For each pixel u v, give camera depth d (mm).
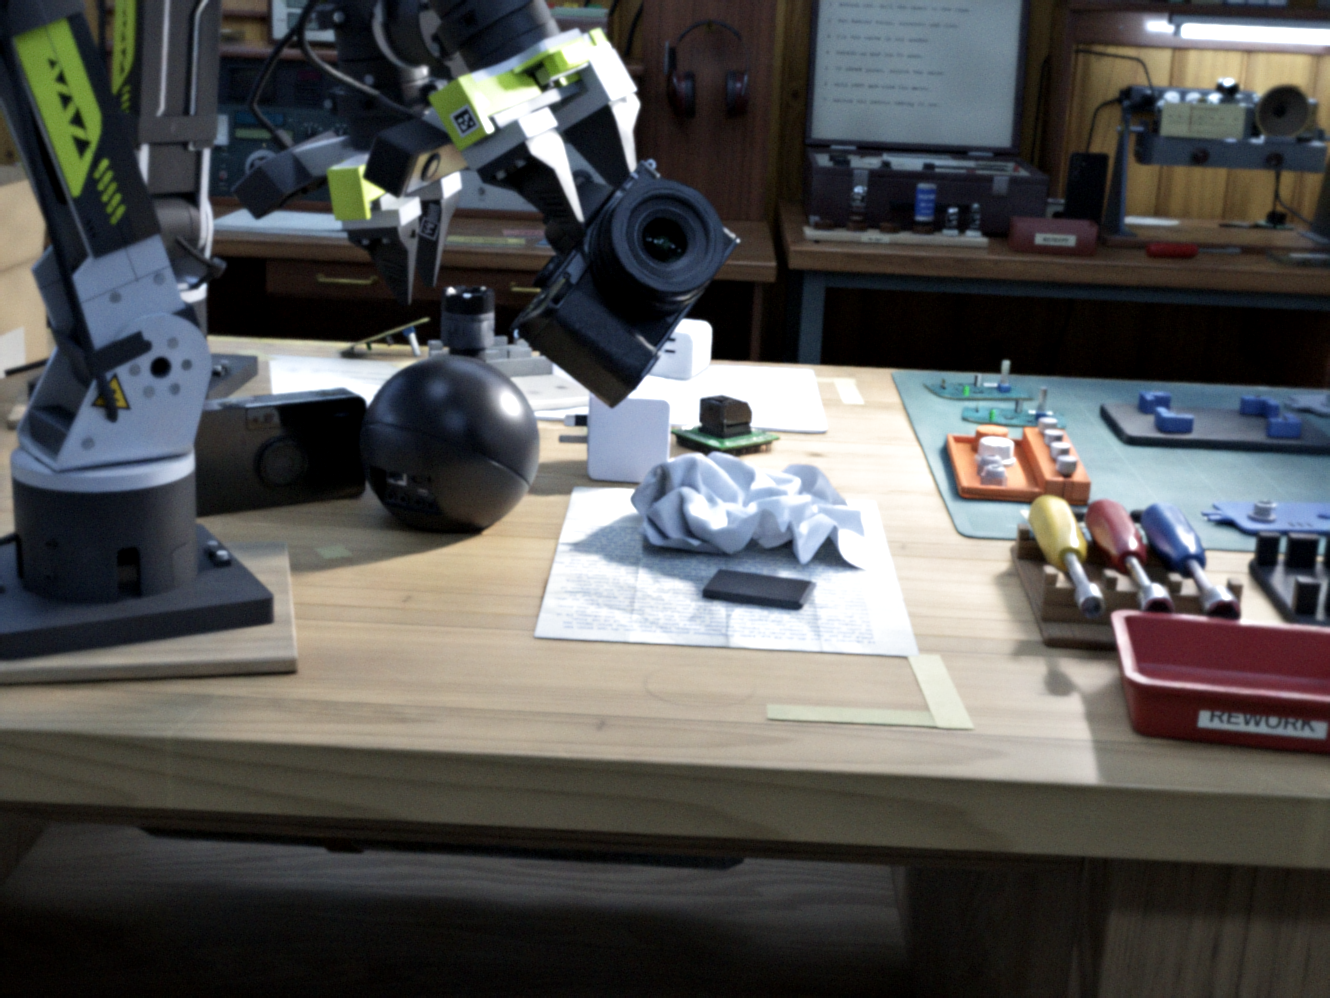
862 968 1554
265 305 3906
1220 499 1328
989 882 1194
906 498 1303
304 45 1046
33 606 950
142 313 948
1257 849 864
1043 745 897
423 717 896
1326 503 1309
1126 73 3822
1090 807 860
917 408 1562
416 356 1682
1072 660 1010
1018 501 1297
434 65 1131
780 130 3877
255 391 1484
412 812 870
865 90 3796
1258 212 3895
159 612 949
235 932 1566
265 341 1714
